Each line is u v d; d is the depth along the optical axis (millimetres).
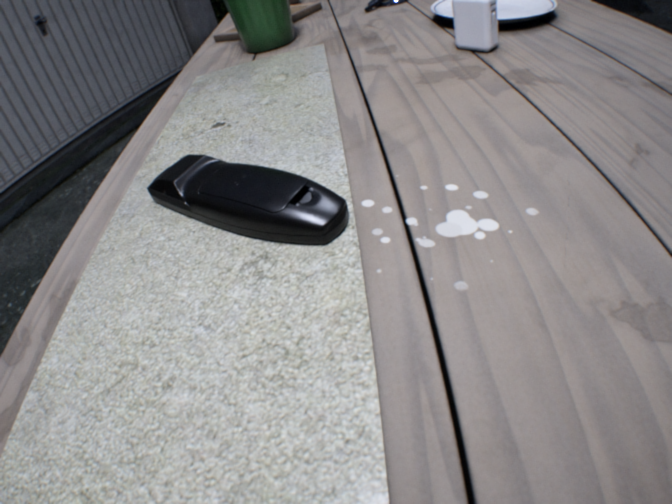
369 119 371
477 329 179
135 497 153
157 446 173
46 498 157
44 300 288
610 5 2560
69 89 2878
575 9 500
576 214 212
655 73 308
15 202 2430
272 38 634
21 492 161
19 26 2438
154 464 165
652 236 181
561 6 523
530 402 144
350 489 138
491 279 199
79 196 2168
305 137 371
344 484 141
